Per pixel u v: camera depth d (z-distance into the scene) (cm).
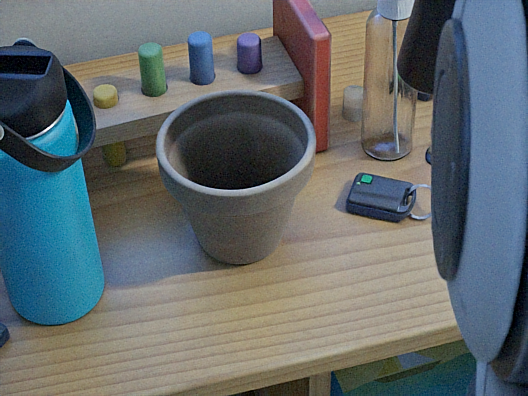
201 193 73.5
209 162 82.9
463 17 15.8
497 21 14.3
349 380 113.0
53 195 69.4
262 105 81.0
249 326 77.6
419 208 85.5
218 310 78.7
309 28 82.4
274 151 82.0
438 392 111.6
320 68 83.7
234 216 74.5
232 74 86.8
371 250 82.5
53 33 100.4
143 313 78.7
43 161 65.7
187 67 87.6
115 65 99.4
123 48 103.8
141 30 102.9
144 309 79.0
